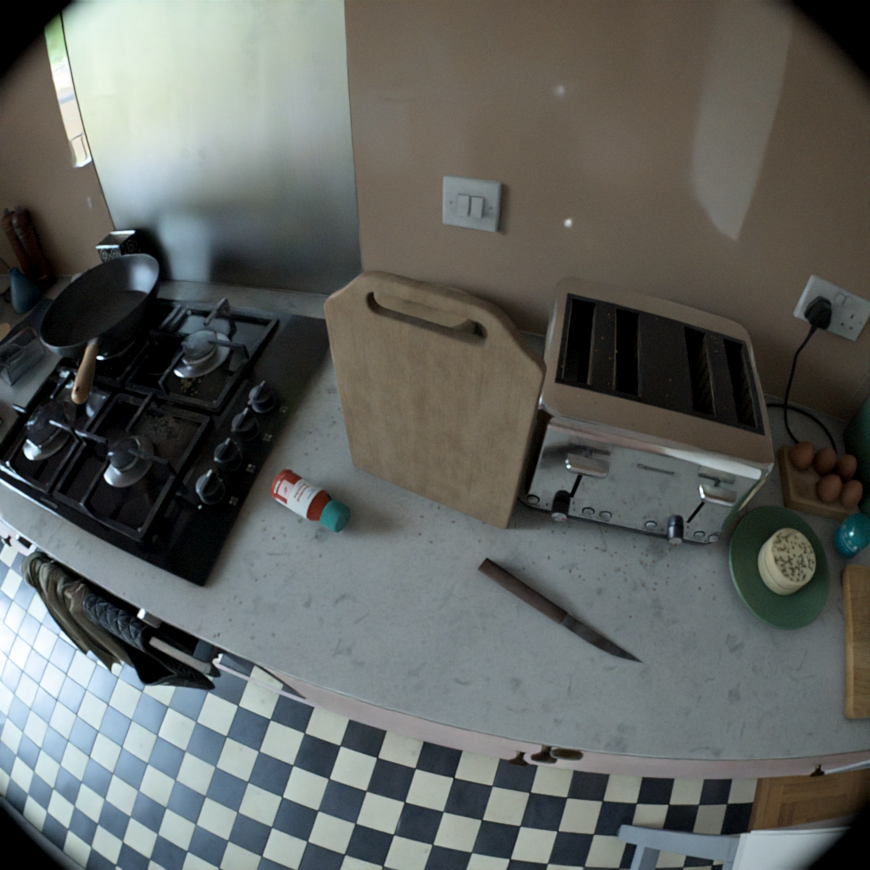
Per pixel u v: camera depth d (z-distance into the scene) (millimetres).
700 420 518
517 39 491
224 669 1253
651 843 826
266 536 643
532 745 720
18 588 1417
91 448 714
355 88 597
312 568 619
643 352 579
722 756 454
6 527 940
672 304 645
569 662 547
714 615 571
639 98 508
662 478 537
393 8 485
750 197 554
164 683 832
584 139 582
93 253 982
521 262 773
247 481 684
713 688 511
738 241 615
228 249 901
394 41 527
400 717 785
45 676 1230
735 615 568
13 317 978
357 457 683
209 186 787
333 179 736
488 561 611
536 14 454
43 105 641
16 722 1094
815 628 541
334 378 812
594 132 569
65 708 1176
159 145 724
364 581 610
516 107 572
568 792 1137
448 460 591
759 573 594
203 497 643
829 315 602
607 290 655
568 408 526
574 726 499
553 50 491
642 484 555
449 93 578
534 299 822
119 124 689
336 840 1046
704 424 515
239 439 720
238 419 705
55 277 1055
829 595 568
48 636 1324
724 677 518
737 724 477
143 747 1151
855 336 628
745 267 642
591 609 586
